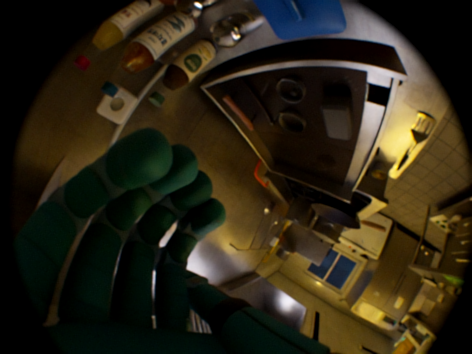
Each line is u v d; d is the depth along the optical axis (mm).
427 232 948
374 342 1043
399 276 1272
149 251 54
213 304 52
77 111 131
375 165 442
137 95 227
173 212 64
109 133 230
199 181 59
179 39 131
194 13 63
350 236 2062
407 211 1153
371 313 1367
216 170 570
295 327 1145
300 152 519
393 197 1235
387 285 1375
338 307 2233
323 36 87
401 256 1356
